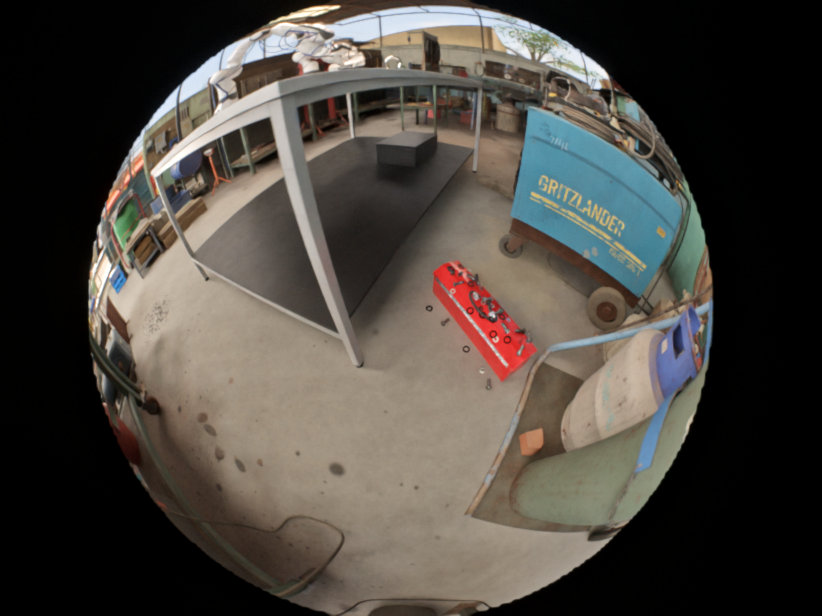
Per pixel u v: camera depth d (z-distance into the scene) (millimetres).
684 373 195
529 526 490
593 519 181
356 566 442
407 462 704
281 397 840
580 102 887
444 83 676
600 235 740
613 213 633
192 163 1808
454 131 2903
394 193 1216
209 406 786
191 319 1072
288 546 464
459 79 767
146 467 296
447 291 971
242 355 944
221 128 290
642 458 140
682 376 202
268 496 593
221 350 957
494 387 844
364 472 684
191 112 2100
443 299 1041
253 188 2036
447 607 251
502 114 3058
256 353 952
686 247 789
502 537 487
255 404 815
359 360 874
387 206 1137
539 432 662
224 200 2001
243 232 1119
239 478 617
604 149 489
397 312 1056
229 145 2180
